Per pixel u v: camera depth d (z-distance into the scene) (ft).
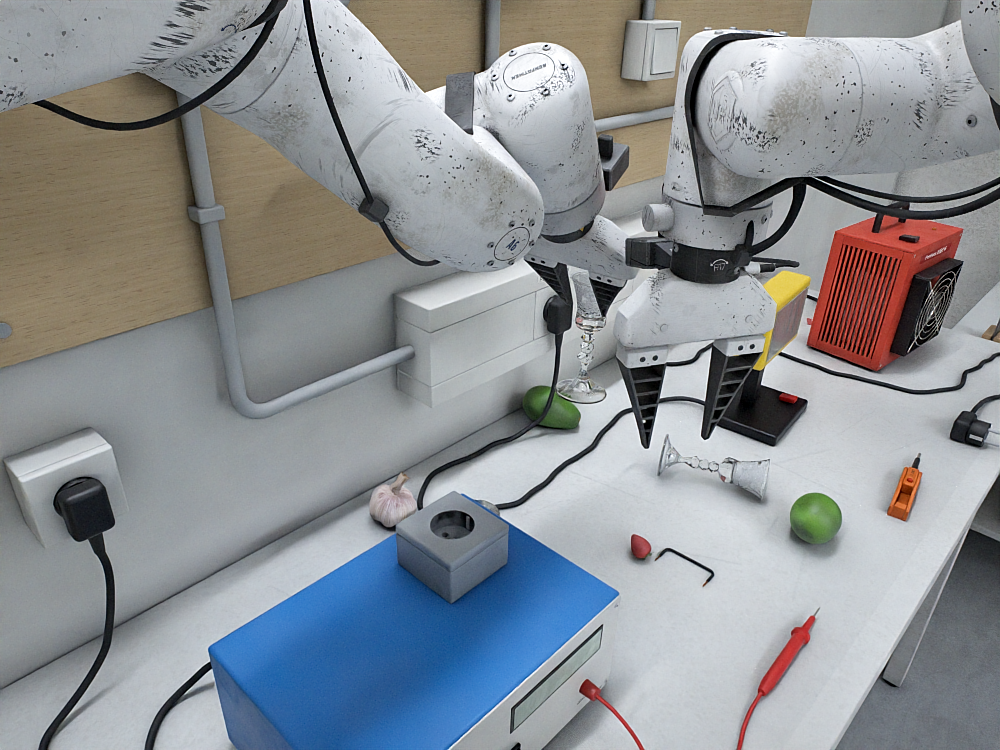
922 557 2.832
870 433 3.599
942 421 3.715
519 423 3.598
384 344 2.894
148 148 1.938
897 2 5.522
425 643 1.919
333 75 1.237
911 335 4.025
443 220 1.414
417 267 2.878
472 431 3.517
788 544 2.877
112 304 2.012
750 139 1.285
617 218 3.773
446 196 1.377
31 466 1.970
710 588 2.660
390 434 3.102
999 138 1.250
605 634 2.109
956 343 4.525
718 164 1.558
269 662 1.854
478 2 2.566
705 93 1.433
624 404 3.782
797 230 5.662
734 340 1.887
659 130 3.676
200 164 1.992
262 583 2.625
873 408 3.811
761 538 2.904
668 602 2.595
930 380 4.095
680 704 2.233
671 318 1.773
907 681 5.690
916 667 5.808
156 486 2.376
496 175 1.422
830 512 2.772
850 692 2.286
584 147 1.723
